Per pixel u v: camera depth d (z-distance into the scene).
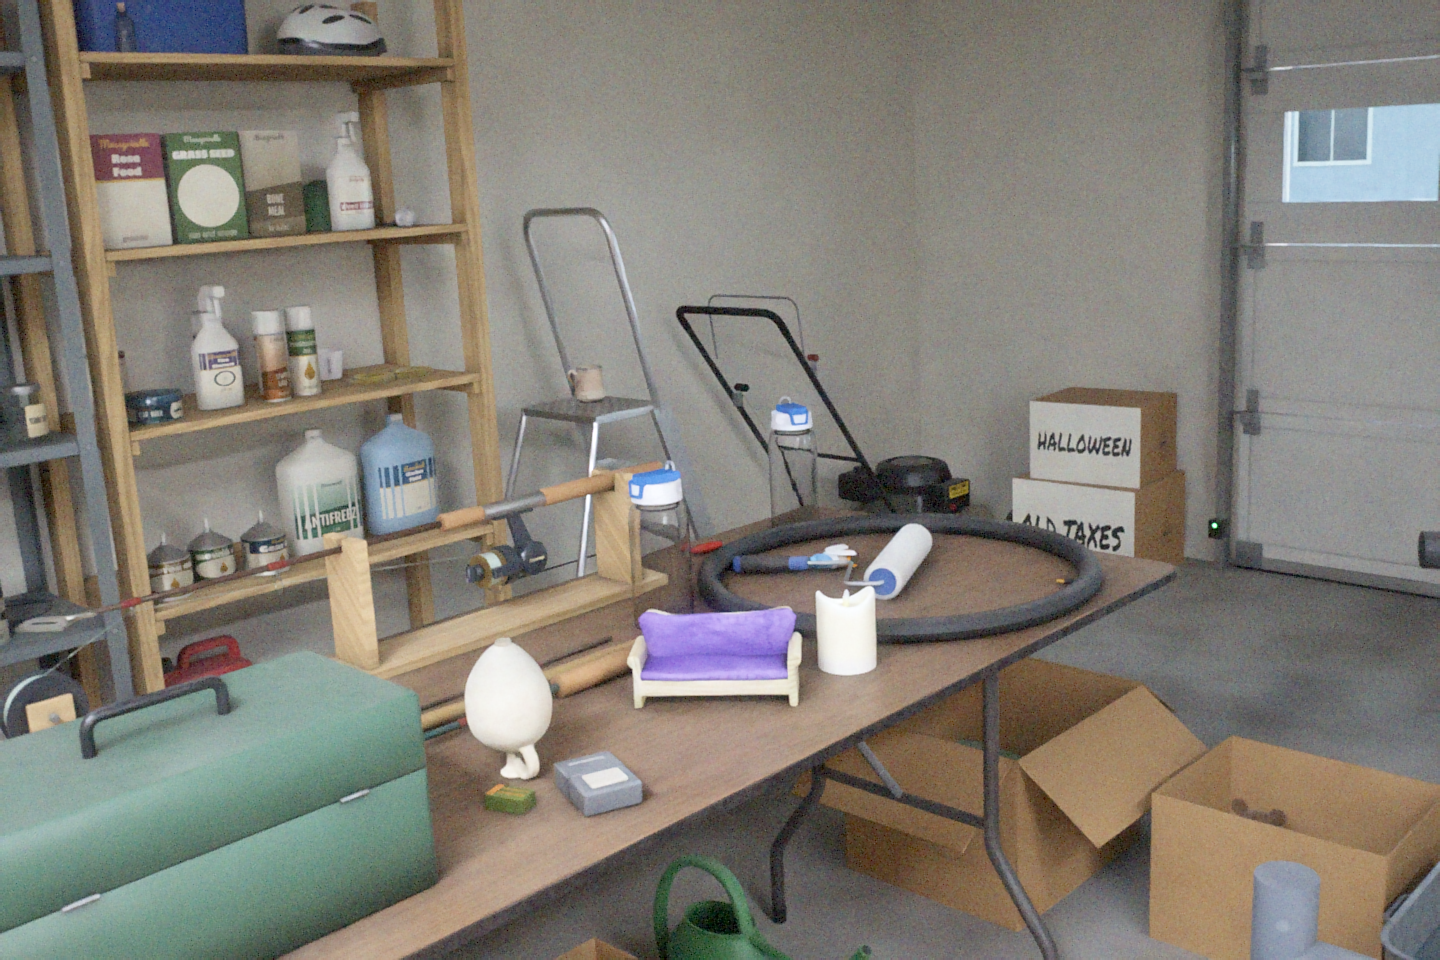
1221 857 2.381
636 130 4.284
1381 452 4.278
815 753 1.567
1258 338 4.479
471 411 3.489
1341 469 4.373
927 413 5.485
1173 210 4.638
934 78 5.177
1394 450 4.250
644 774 1.527
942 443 5.462
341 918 1.232
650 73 4.300
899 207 5.270
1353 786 2.524
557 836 1.393
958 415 5.386
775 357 4.858
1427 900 2.174
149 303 3.256
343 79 3.479
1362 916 2.225
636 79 4.261
